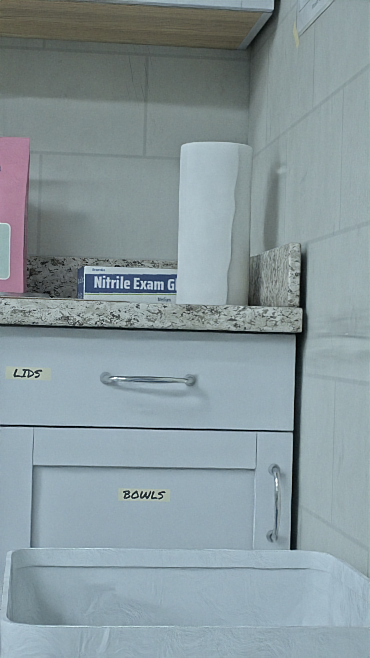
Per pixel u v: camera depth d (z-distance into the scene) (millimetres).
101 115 2614
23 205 2419
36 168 2599
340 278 1823
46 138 2602
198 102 2637
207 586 1644
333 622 1604
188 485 2036
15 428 1997
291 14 2233
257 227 2510
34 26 2491
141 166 2623
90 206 2612
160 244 2628
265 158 2444
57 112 2604
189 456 2028
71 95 2607
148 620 1633
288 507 2045
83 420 2009
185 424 2027
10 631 1198
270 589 1653
